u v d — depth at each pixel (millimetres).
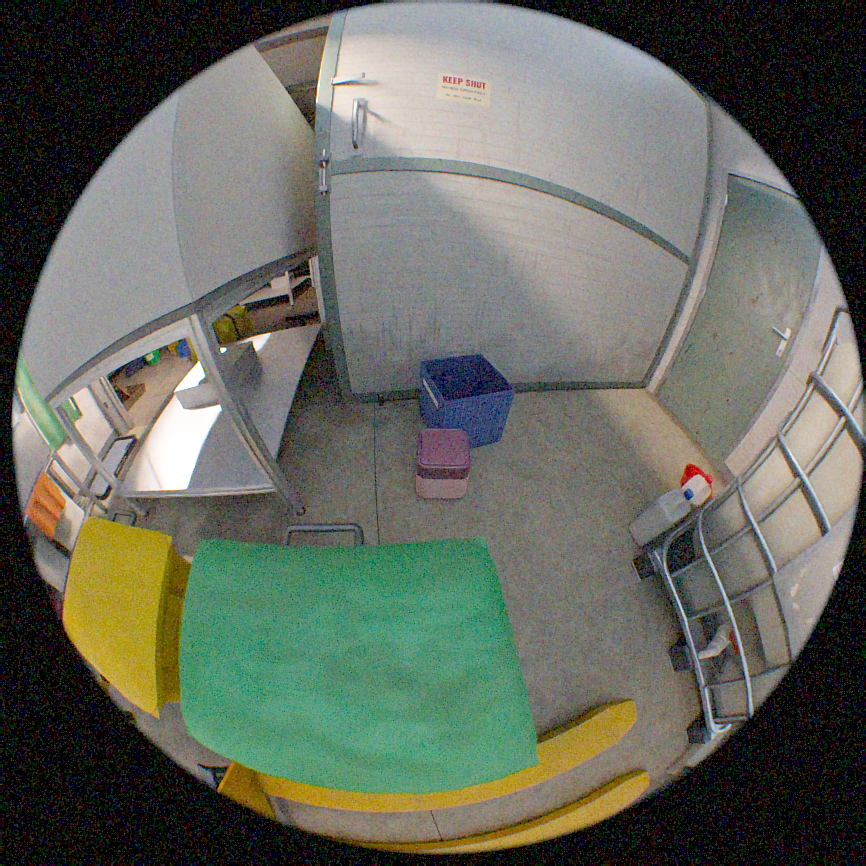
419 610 206
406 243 834
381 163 575
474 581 235
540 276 1010
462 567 246
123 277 162
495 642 186
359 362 1174
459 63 245
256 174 354
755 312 604
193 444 756
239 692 101
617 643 512
